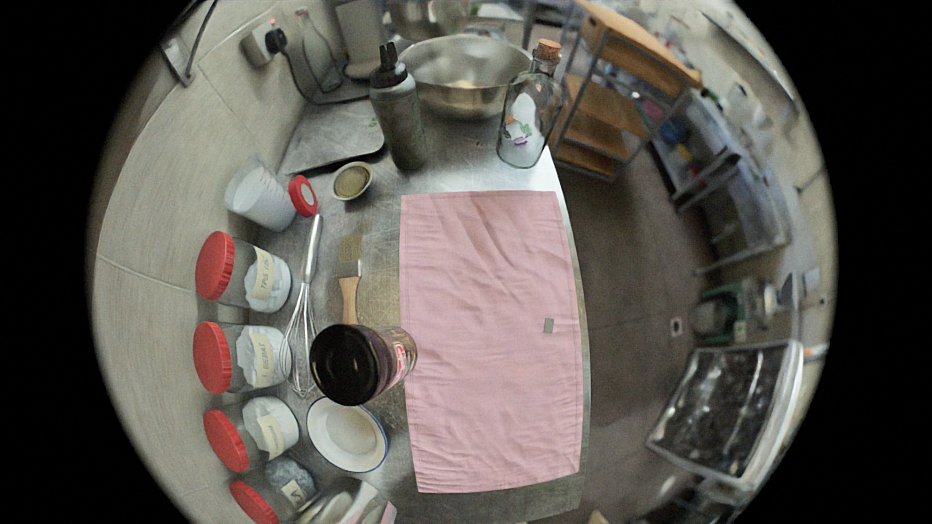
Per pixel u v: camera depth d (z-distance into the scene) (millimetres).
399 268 304
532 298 293
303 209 284
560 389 259
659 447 711
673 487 637
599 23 485
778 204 422
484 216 326
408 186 341
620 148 1132
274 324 279
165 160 94
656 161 1450
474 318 286
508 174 348
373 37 356
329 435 233
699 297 1115
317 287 297
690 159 1118
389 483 217
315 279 300
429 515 199
